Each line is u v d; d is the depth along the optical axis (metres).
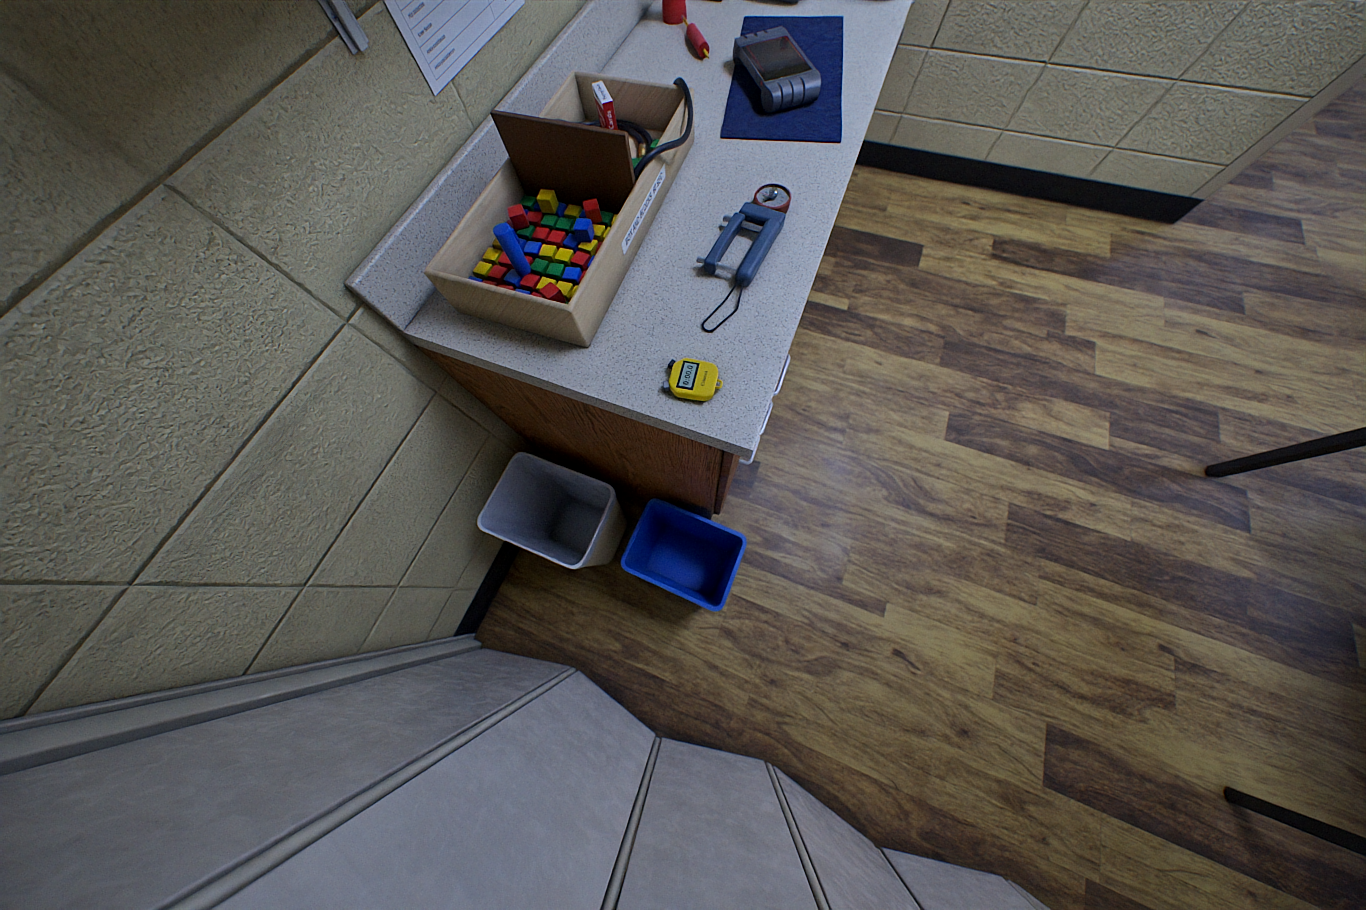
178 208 0.379
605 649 1.132
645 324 0.601
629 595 1.182
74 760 0.386
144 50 0.333
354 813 0.394
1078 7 1.196
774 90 0.726
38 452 0.350
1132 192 1.529
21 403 0.334
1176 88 1.264
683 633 1.136
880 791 0.980
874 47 0.826
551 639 1.150
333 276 0.520
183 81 0.357
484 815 0.481
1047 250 1.559
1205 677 1.025
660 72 0.839
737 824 0.695
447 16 0.543
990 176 1.653
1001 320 1.454
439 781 0.484
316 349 0.530
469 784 0.509
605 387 0.564
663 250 0.654
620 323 0.604
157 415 0.412
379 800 0.417
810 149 0.723
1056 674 1.047
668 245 0.657
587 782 0.666
